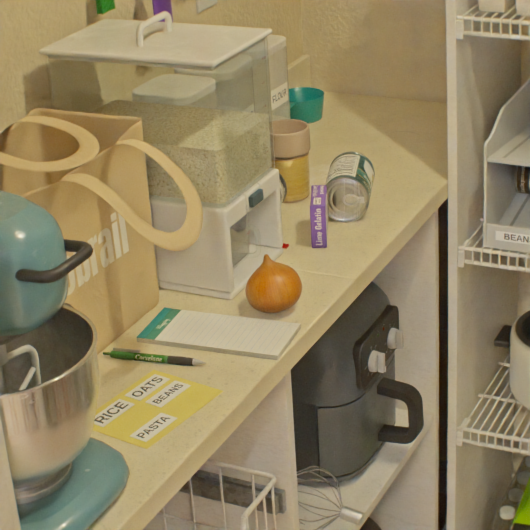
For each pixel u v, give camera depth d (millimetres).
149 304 1817
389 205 2119
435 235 2245
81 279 1667
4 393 1361
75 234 1647
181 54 1737
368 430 2196
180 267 1855
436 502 2478
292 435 1801
